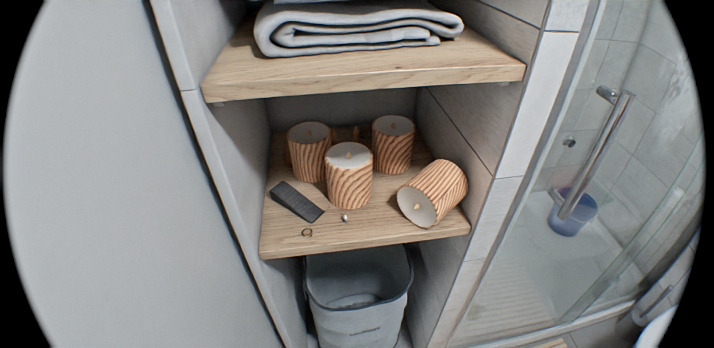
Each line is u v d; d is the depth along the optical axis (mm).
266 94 380
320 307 855
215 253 469
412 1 455
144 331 258
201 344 372
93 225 213
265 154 761
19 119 147
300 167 703
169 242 331
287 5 406
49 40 172
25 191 151
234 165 484
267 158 783
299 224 629
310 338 1251
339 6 431
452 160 686
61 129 188
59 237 177
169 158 352
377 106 897
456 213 647
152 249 294
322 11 414
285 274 884
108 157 240
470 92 574
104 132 237
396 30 441
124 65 270
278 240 598
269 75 377
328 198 686
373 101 885
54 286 164
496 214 585
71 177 195
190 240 386
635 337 1153
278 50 417
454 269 731
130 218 264
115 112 254
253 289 667
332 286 1290
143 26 306
